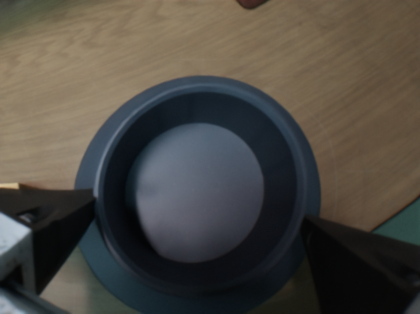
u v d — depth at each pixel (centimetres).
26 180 16.4
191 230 8.7
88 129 16.9
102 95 18.3
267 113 7.0
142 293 7.2
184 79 14.5
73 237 7.2
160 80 16.4
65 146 16.9
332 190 5.4
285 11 13.0
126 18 22.2
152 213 10.4
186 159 11.4
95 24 23.8
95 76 19.8
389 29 6.2
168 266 7.0
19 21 31.5
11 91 23.8
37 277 5.1
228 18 16.0
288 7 13.0
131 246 7.9
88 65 21.0
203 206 9.2
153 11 20.9
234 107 9.0
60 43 24.7
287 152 5.8
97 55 21.2
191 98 10.2
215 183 9.6
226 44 14.9
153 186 11.5
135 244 8.5
